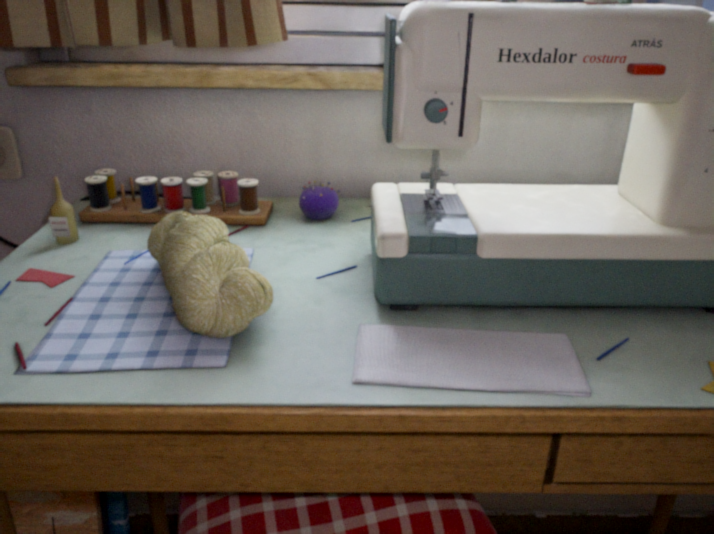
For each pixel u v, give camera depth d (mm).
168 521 1267
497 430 497
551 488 584
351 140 946
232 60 934
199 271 576
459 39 548
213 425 493
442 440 559
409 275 610
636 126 666
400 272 609
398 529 668
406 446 561
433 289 617
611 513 1271
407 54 558
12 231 1005
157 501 1154
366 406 495
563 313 633
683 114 577
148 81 877
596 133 944
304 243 791
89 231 819
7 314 616
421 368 537
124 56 930
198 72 873
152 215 843
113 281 682
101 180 833
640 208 657
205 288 562
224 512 674
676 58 558
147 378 521
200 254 594
